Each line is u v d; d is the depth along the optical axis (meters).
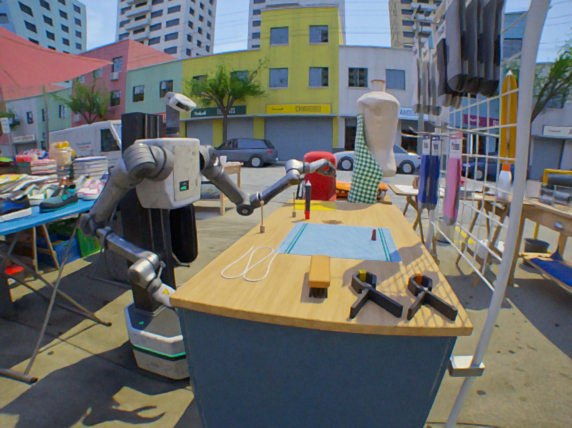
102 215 1.052
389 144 1.644
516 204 0.400
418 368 0.516
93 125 7.026
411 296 0.588
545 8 0.328
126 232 1.215
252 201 1.642
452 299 0.562
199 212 4.692
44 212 1.230
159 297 0.998
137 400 1.035
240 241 0.948
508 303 1.782
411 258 0.806
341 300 0.583
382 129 1.592
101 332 1.476
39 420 0.881
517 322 1.535
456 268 2.497
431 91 0.781
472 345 1.392
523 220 2.113
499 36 0.391
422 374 0.517
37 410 0.916
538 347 1.282
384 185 2.134
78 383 1.060
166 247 1.397
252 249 0.877
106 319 1.617
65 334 1.388
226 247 3.074
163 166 1.033
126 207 1.186
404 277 0.683
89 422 0.885
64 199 1.336
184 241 2.571
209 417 0.678
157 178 1.045
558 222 1.599
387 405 0.551
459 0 0.399
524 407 0.950
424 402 0.531
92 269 2.331
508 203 1.885
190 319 0.603
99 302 1.805
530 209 1.972
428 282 0.604
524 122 0.369
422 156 0.875
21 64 2.798
